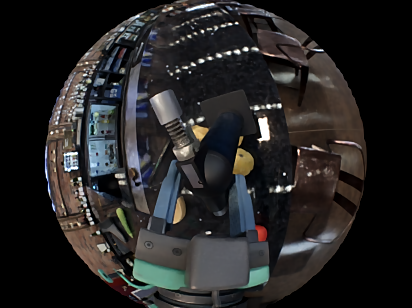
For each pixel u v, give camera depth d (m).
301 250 1.031
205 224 0.376
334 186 0.403
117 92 2.107
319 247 0.852
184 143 0.084
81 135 1.367
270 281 1.204
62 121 1.106
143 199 0.521
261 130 0.286
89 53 0.824
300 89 0.704
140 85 0.460
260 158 0.294
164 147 0.402
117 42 1.422
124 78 2.353
